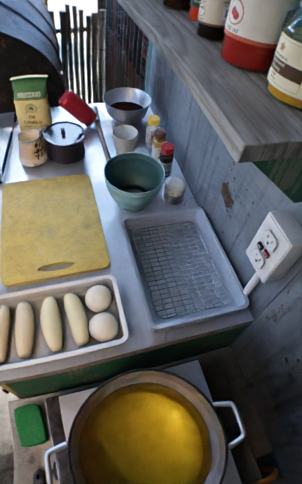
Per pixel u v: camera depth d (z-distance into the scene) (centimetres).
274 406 65.7
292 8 30.4
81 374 66.5
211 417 54.6
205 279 73.8
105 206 84.9
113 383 56.0
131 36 128.8
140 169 86.8
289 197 46.1
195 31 44.3
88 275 71.3
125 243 78.0
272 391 65.4
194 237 81.3
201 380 68.9
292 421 58.7
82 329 60.6
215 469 49.7
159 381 59.1
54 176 89.8
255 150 27.2
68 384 70.6
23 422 63.9
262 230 53.0
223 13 38.2
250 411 73.7
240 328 72.9
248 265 67.3
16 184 84.8
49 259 71.5
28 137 89.0
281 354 60.6
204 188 82.6
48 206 81.2
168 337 64.5
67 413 61.8
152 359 73.1
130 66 140.7
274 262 51.3
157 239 79.5
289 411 59.6
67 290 67.3
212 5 37.5
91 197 84.8
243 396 75.8
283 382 60.8
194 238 78.7
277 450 66.0
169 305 68.6
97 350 61.3
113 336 61.0
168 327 63.5
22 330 58.8
